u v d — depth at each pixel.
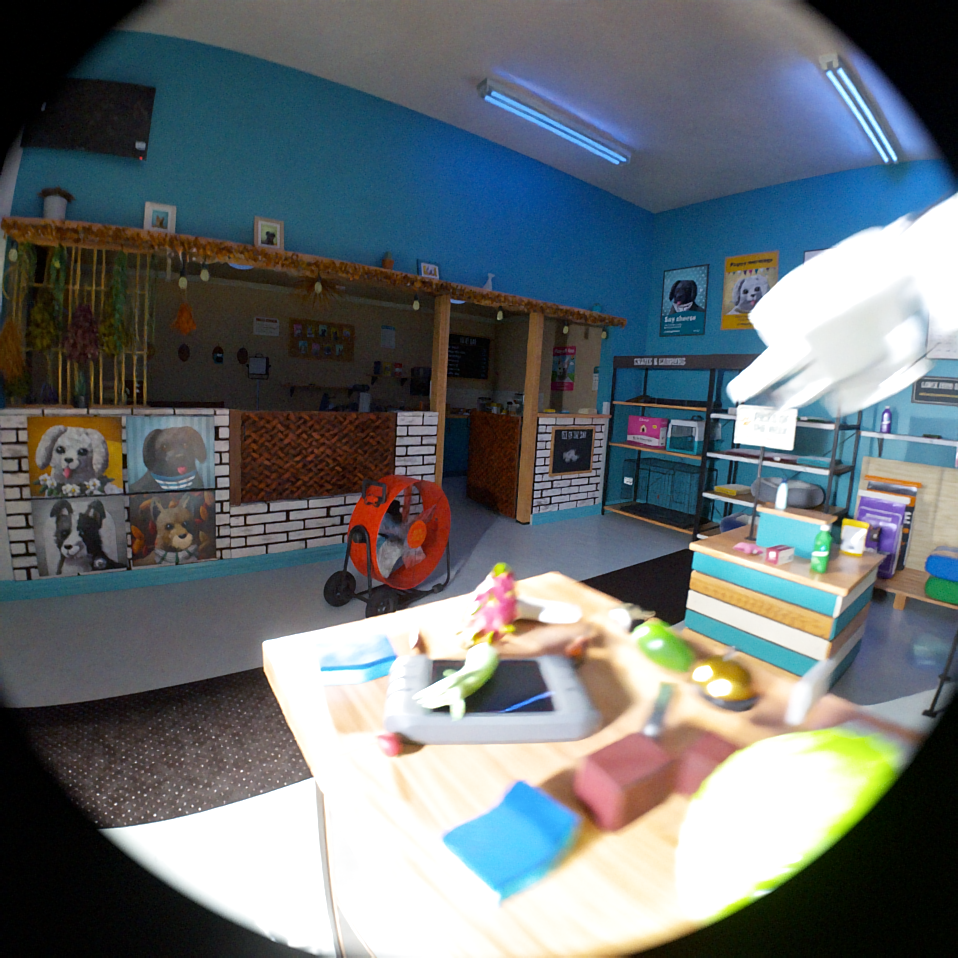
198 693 1.805
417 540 2.771
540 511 4.612
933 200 3.001
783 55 2.329
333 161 3.083
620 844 0.358
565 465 4.722
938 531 3.083
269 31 2.455
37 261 2.868
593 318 4.479
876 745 0.251
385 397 6.509
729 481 4.482
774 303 0.271
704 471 4.068
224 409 2.924
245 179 2.784
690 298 4.817
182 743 1.516
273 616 2.520
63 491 2.400
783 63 2.403
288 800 1.345
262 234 2.856
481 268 3.883
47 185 2.172
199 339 5.107
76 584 2.477
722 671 0.554
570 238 4.427
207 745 1.527
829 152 3.318
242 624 2.402
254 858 1.117
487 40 2.553
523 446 4.519
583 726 0.483
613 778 0.377
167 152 2.508
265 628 2.387
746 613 2.086
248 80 2.694
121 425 2.547
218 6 2.180
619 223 4.809
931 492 3.134
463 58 2.735
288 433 3.147
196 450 2.802
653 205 4.903
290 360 5.721
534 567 3.477
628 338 5.091
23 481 2.292
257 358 5.119
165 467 2.709
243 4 2.194
